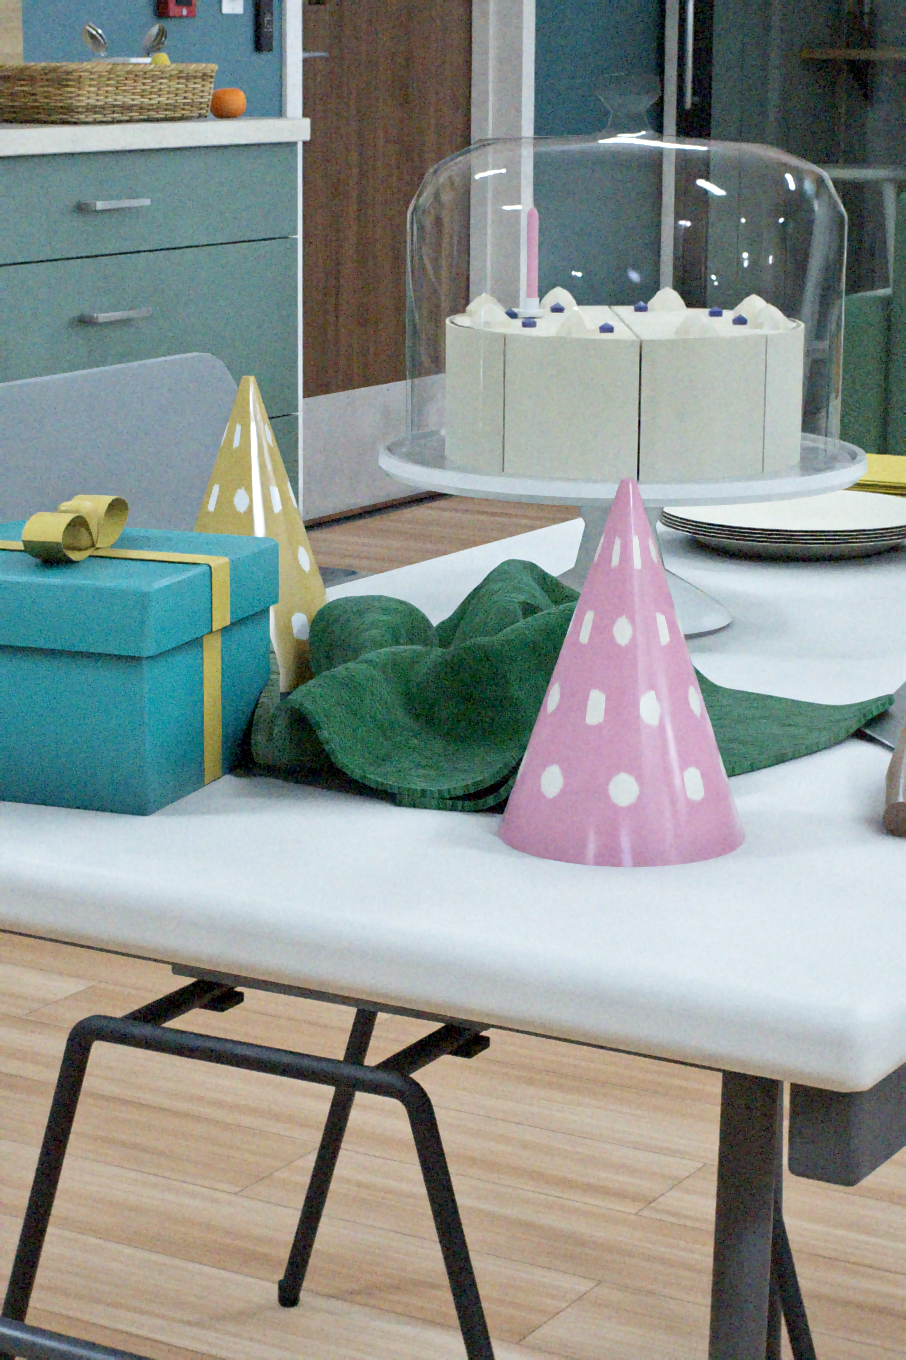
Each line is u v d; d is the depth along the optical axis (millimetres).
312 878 1212
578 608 1259
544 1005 1115
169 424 2358
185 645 1326
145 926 1204
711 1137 3019
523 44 6929
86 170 4649
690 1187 2888
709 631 1705
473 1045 2085
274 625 1507
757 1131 1183
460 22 6928
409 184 6817
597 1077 3189
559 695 1255
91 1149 2974
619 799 1235
